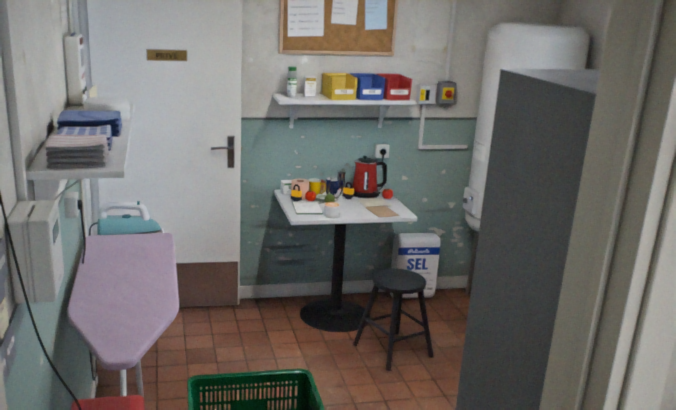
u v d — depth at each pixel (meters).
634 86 0.896
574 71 1.436
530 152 1.338
